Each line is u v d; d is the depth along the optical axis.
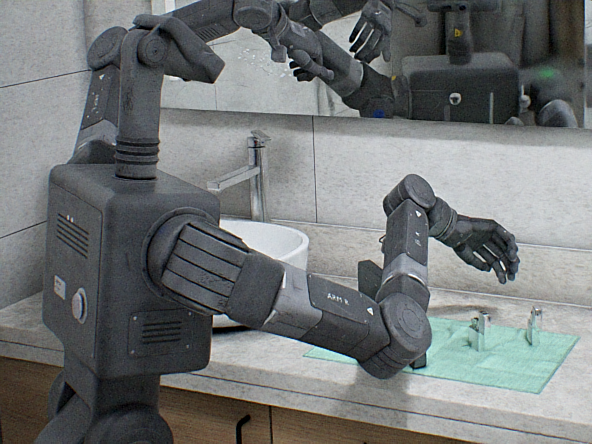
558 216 2.086
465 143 2.145
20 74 2.327
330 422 1.816
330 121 2.268
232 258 1.402
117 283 1.458
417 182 1.848
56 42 2.424
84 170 1.627
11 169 2.315
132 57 1.559
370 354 1.574
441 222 1.851
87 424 1.568
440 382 1.751
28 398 2.110
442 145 2.167
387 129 2.214
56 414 1.641
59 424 1.613
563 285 2.082
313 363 1.845
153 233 1.475
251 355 1.888
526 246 2.111
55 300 1.623
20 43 2.323
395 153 2.215
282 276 1.447
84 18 2.502
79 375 1.589
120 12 2.456
